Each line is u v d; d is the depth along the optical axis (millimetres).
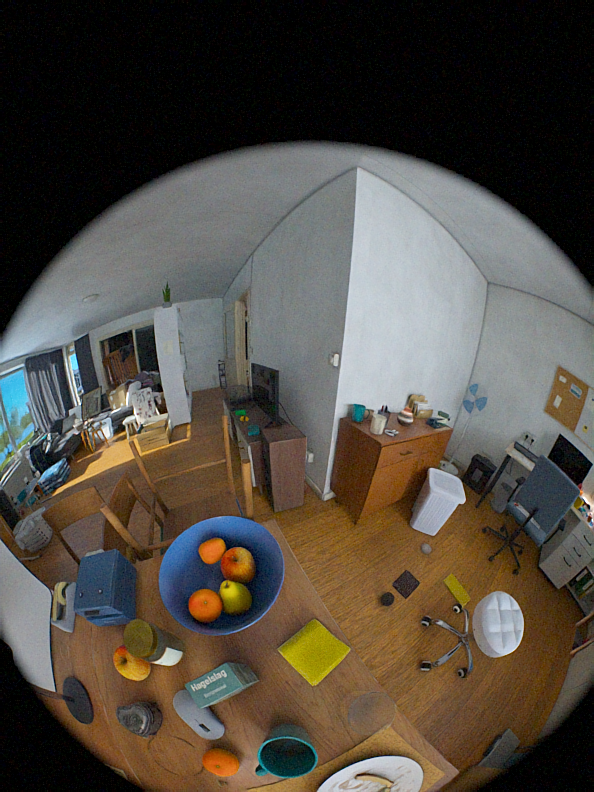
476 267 750
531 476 869
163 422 2390
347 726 183
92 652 165
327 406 1266
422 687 621
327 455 1448
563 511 614
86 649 160
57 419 1859
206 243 927
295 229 727
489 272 707
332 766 111
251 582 401
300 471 1402
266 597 338
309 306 1043
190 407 3286
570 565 696
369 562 1270
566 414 839
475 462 1880
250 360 2520
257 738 155
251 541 422
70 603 205
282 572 330
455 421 2238
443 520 1334
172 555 336
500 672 529
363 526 1514
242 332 2836
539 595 863
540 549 1248
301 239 755
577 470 797
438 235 493
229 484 898
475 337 1412
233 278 2281
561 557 814
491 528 1391
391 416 1381
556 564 861
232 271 1947
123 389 2530
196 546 390
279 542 498
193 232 636
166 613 313
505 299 872
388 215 381
